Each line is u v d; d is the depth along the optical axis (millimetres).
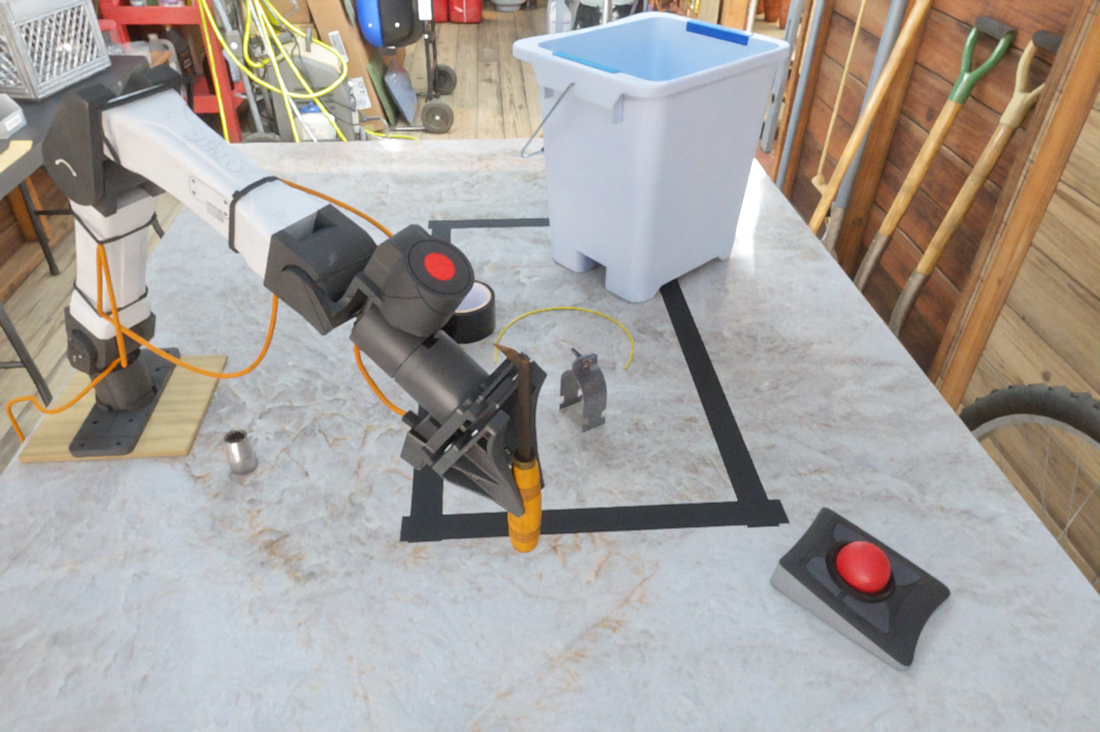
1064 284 1463
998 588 752
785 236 1349
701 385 1006
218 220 619
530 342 1081
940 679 674
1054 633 712
